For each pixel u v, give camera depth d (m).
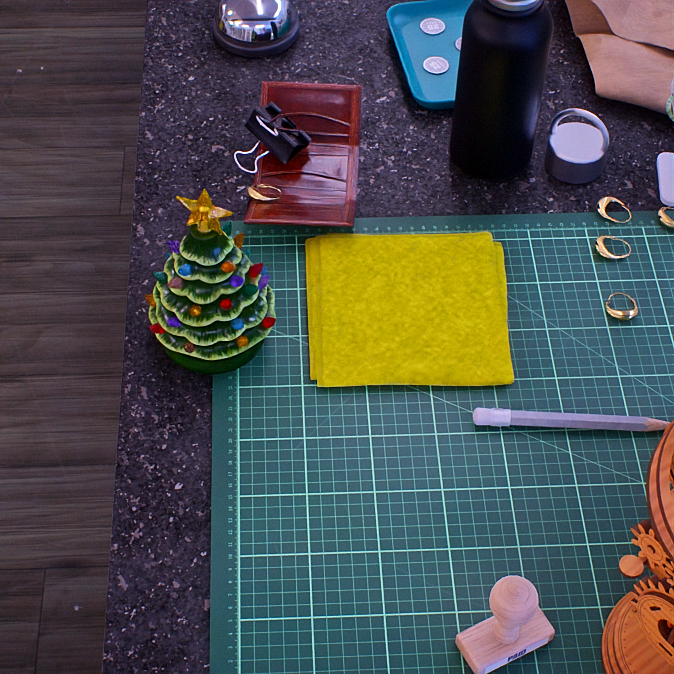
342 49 1.323
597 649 0.922
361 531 0.977
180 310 1.023
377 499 0.994
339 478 1.006
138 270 1.137
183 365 1.062
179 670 0.911
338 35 1.336
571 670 0.912
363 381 1.052
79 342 2.263
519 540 0.974
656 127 1.258
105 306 2.314
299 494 0.996
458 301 1.106
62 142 2.568
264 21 1.290
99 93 2.658
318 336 1.081
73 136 2.579
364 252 1.139
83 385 2.207
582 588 0.951
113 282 2.348
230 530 0.976
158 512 0.988
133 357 1.078
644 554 0.847
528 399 1.054
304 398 1.051
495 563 0.962
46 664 1.899
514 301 1.117
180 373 1.069
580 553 0.968
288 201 1.184
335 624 0.930
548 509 0.991
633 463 1.018
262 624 0.930
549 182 1.210
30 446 2.130
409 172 1.216
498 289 1.115
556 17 1.359
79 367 2.230
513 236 1.164
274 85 1.237
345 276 1.122
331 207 1.172
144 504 0.992
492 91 1.124
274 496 0.995
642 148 1.240
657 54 1.312
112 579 0.953
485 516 0.987
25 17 2.803
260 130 1.209
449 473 1.010
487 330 1.087
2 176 2.508
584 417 1.029
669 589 0.850
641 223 1.176
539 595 0.947
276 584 0.949
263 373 1.066
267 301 1.066
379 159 1.226
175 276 1.019
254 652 0.916
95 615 1.947
